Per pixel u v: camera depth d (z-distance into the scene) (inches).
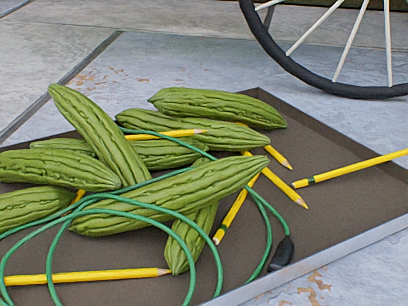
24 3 49.36
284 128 27.62
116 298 17.00
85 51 37.78
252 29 30.17
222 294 16.25
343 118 29.04
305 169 24.10
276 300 17.19
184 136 24.50
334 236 19.93
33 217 19.87
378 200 22.05
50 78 33.26
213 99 24.59
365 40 41.21
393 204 21.82
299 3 50.51
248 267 18.37
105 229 18.84
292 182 23.13
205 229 18.57
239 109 25.25
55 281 17.24
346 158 25.03
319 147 25.91
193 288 16.67
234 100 25.18
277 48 30.55
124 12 46.97
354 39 41.38
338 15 47.30
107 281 17.66
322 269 18.51
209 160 22.55
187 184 18.05
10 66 34.94
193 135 24.35
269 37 30.35
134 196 18.60
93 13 46.53
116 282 17.63
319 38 41.44
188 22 44.64
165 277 17.87
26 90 31.55
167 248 17.79
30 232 19.83
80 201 19.89
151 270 17.77
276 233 20.03
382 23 45.37
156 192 18.39
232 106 25.04
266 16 47.32
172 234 17.66
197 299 17.02
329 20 45.87
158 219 18.51
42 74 33.82
